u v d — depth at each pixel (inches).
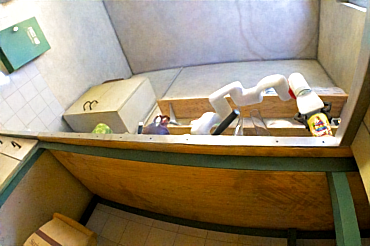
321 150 13.72
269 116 51.27
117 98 59.61
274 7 63.46
